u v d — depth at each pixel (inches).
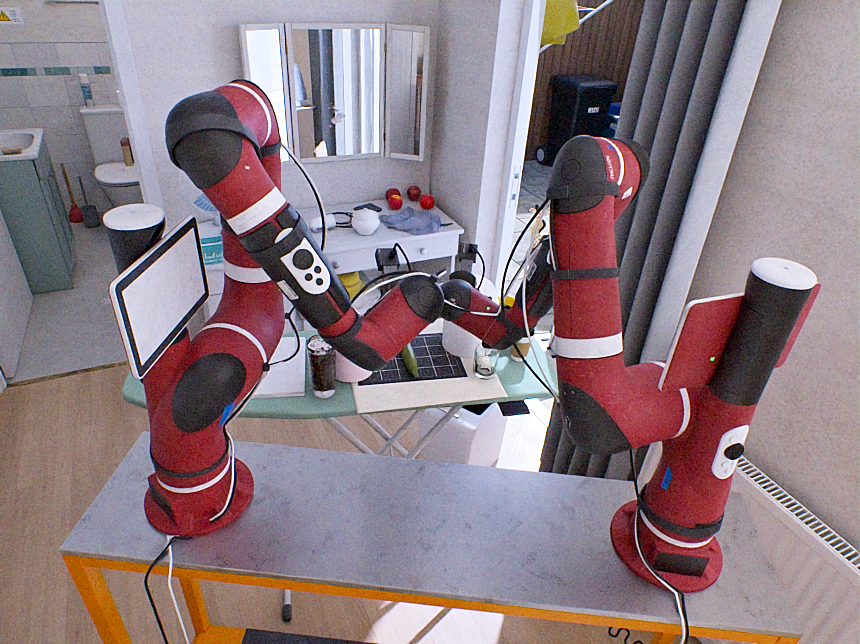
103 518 44.53
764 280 31.62
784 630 39.92
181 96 96.37
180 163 31.40
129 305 32.34
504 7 89.95
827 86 49.82
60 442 99.73
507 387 62.06
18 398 108.31
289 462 50.26
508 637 75.60
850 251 50.73
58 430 102.05
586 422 36.70
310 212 113.58
